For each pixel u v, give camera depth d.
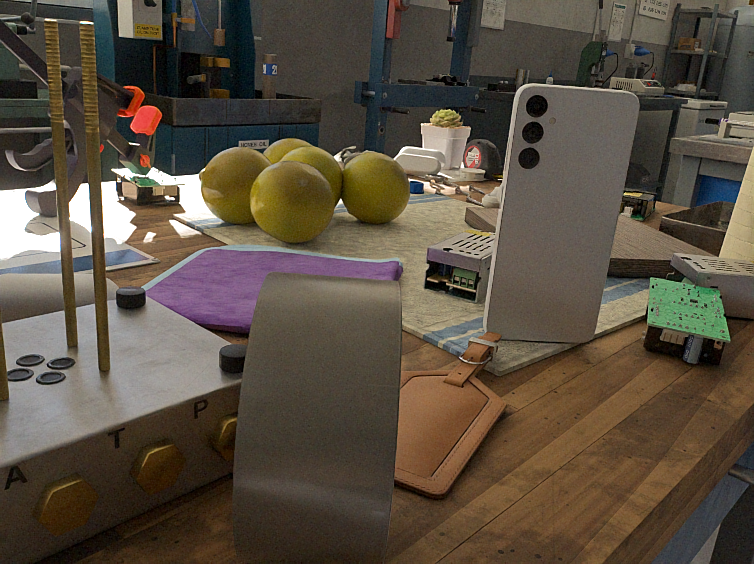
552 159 0.424
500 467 0.325
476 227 0.746
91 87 0.254
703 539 0.579
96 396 0.271
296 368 0.208
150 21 2.286
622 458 0.341
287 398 0.205
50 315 0.343
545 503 0.301
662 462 0.341
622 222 0.774
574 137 0.420
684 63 6.479
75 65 2.439
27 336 0.318
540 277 0.449
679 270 0.566
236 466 0.203
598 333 0.491
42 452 0.234
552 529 0.285
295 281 0.238
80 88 0.678
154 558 0.252
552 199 0.432
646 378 0.433
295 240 0.629
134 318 0.347
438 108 3.989
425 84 3.215
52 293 0.395
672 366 0.454
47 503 0.234
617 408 0.391
